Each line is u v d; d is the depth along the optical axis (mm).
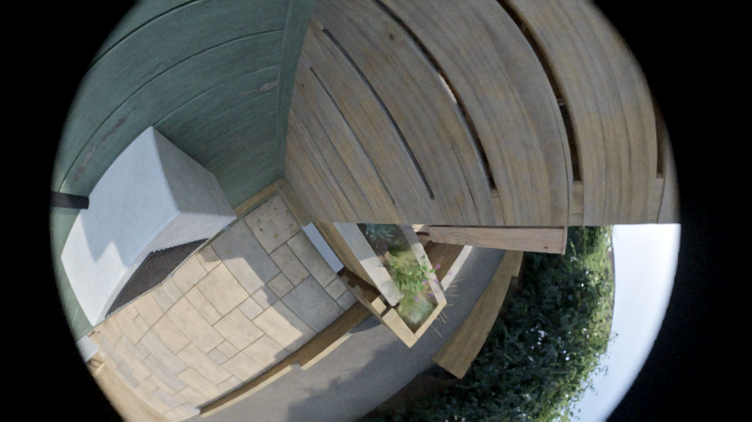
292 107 521
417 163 303
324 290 2252
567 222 115
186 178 268
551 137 95
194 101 206
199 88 188
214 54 142
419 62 158
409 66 172
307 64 308
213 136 378
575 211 101
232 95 292
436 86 168
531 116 102
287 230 2035
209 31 87
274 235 1950
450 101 170
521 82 88
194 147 340
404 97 216
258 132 572
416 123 234
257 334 1709
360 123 329
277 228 1972
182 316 1157
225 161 571
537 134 108
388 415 2266
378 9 121
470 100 149
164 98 125
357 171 462
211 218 365
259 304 1790
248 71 255
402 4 99
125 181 105
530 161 131
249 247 1782
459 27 89
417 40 192
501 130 142
